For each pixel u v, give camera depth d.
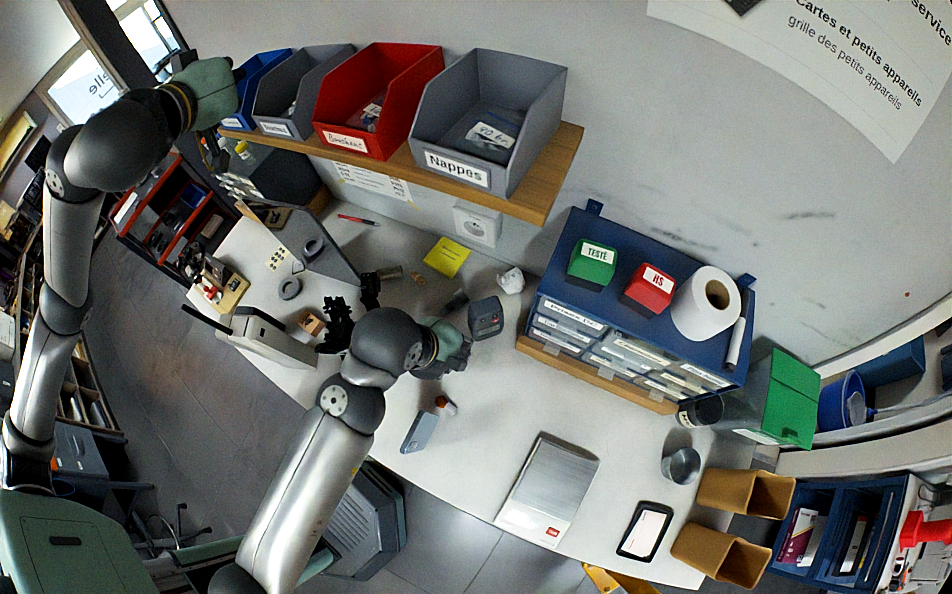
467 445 0.535
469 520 1.162
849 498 0.437
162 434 1.447
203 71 0.211
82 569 0.118
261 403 1.494
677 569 0.355
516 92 0.314
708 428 0.469
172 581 0.335
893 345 0.158
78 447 0.901
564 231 0.418
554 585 0.967
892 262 0.128
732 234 0.305
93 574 0.129
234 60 0.474
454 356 0.437
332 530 0.977
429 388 0.589
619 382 0.495
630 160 0.322
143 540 1.093
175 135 0.208
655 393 0.472
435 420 0.531
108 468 1.295
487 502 0.485
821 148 0.147
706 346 0.322
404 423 0.565
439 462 0.527
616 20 0.197
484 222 0.528
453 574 1.051
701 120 0.227
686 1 0.143
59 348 0.230
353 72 0.334
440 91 0.280
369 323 0.314
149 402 1.554
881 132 0.077
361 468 1.155
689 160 0.272
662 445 0.477
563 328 0.441
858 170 0.123
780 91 0.146
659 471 0.457
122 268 2.212
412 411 0.574
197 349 1.687
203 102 0.220
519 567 1.034
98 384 1.628
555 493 0.457
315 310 0.692
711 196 0.288
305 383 0.620
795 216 0.220
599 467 0.469
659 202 0.345
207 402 1.523
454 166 0.278
